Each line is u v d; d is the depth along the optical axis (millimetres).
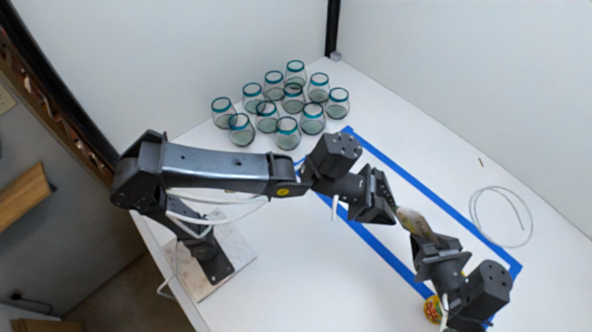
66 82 611
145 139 399
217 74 949
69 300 1286
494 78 764
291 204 838
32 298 1075
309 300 678
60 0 487
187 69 853
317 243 766
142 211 449
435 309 590
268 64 1085
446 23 786
